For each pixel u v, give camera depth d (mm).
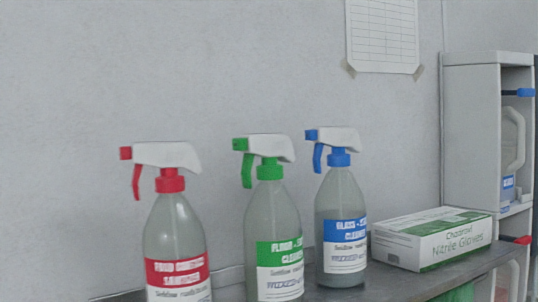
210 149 793
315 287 793
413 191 1079
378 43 980
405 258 846
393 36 1003
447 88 1086
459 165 1082
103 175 700
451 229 857
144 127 729
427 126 1090
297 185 896
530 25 1346
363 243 780
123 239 723
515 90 1028
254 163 841
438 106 1109
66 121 664
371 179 1001
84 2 662
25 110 632
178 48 748
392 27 999
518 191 1113
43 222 656
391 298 728
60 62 652
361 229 773
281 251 665
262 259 668
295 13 865
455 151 1088
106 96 693
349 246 765
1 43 606
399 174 1048
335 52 923
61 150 663
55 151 659
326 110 920
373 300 726
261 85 837
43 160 650
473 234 893
